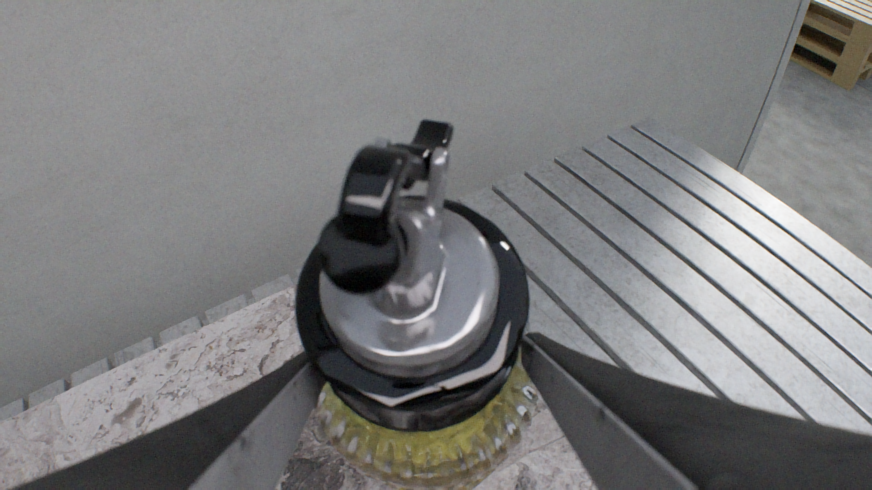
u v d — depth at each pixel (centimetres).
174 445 5.2
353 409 9.8
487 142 92.2
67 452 40.0
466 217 9.8
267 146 67.3
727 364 45.9
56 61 44.8
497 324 8.7
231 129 62.7
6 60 41.4
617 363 48.1
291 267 83.8
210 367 47.2
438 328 8.0
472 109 84.9
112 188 57.4
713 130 146.5
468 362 8.4
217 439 5.5
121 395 44.7
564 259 56.4
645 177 66.7
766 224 59.8
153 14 48.4
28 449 39.8
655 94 114.7
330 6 59.8
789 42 142.9
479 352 8.4
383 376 8.3
